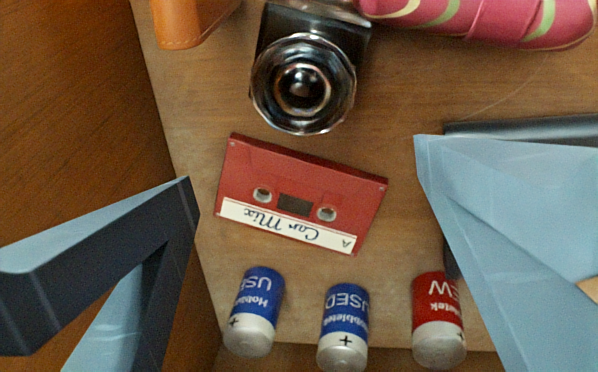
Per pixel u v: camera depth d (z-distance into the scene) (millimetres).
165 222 98
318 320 387
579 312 70
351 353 311
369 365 380
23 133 186
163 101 298
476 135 260
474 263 82
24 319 58
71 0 214
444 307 310
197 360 361
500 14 188
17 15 181
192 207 111
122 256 81
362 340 321
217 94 290
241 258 362
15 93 181
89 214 88
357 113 283
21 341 56
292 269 360
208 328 384
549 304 72
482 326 363
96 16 234
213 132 305
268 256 357
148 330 86
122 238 82
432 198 101
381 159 297
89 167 230
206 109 297
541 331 69
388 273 347
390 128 284
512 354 71
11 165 180
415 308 322
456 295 326
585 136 248
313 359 391
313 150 301
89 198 230
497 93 262
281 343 408
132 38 269
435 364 305
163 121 307
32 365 188
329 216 321
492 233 84
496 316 75
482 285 79
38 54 194
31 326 58
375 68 266
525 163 65
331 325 328
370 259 343
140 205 89
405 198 310
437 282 328
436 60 258
